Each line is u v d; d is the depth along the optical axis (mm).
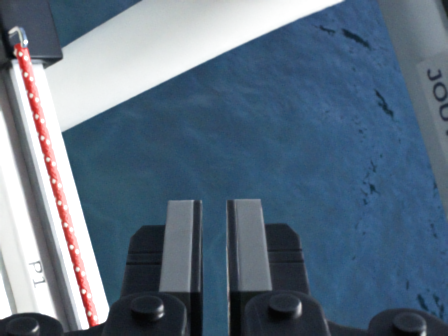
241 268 139
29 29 695
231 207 160
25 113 691
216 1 783
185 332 125
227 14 784
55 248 697
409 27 1366
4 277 701
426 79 1352
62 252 682
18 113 706
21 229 687
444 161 1370
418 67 1363
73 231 658
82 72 921
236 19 784
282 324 122
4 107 706
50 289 693
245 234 150
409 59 1391
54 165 661
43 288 688
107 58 892
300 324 122
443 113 1333
